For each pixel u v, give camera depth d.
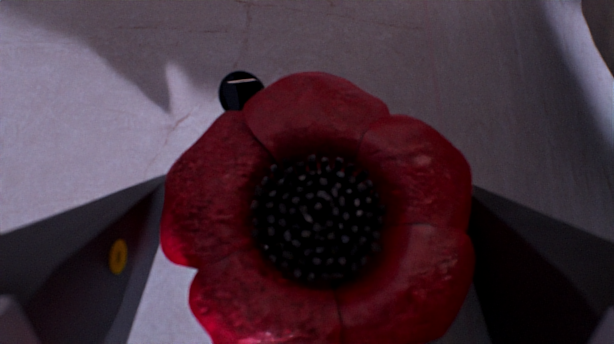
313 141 0.106
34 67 0.143
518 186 0.123
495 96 0.133
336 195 0.097
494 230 0.088
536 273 0.072
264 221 0.098
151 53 0.143
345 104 0.109
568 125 0.129
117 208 0.087
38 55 0.145
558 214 0.119
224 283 0.093
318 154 0.108
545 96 0.133
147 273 0.098
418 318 0.089
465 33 0.142
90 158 0.131
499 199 0.098
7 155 0.132
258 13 0.148
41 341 0.060
